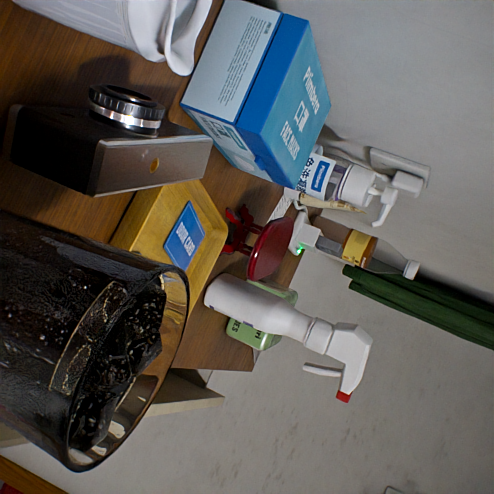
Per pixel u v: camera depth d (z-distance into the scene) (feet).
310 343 2.579
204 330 2.865
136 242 1.880
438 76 2.072
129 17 0.978
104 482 7.074
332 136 3.065
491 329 5.026
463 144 2.503
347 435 6.646
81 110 1.339
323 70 2.395
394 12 1.831
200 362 3.001
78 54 1.337
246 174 2.577
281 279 3.922
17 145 1.210
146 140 1.265
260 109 1.757
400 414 6.581
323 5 1.958
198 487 6.857
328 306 6.928
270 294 2.696
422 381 6.596
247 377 6.964
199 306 2.671
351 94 2.495
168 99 1.752
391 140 2.783
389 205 2.531
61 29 1.265
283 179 2.212
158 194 1.735
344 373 2.573
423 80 2.139
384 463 6.528
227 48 1.806
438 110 2.307
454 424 6.465
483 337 5.392
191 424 6.995
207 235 2.384
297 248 3.768
